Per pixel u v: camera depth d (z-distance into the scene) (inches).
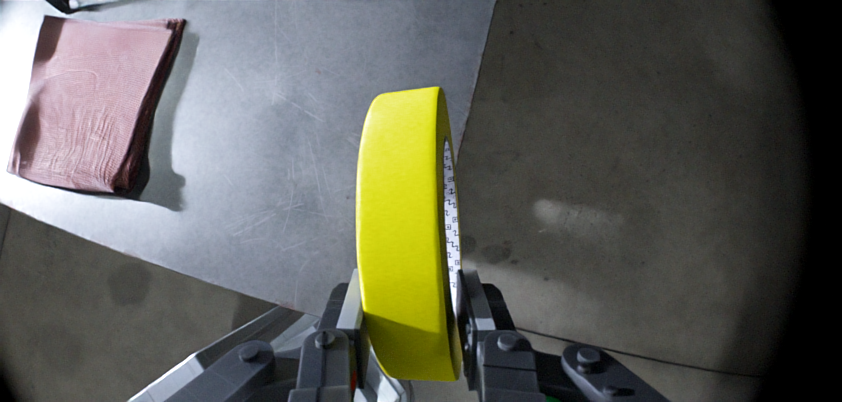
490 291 4.89
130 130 12.67
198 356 14.02
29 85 13.23
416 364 4.61
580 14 48.75
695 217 44.49
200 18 13.51
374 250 4.19
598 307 43.57
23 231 47.66
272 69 13.10
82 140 12.82
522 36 48.58
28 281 46.64
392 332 4.35
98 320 45.57
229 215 12.45
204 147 12.81
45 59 13.32
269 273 12.14
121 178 12.31
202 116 12.97
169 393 13.68
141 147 12.79
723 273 43.34
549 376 3.39
